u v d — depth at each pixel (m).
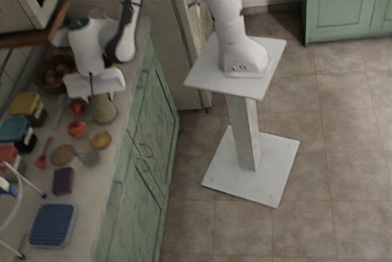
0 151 1.368
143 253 1.753
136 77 1.631
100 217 1.263
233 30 1.438
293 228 1.989
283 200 2.090
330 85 2.482
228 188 2.189
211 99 2.483
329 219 1.976
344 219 1.960
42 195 1.332
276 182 2.147
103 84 1.363
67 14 2.106
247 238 2.010
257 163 2.197
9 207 1.354
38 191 1.310
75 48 1.224
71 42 1.219
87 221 1.253
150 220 1.861
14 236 1.279
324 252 1.887
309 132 2.308
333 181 2.093
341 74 2.515
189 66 2.211
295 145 2.260
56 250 1.215
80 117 1.541
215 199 2.182
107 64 1.656
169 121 2.245
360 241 1.881
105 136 1.437
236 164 2.271
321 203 2.035
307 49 2.713
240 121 1.876
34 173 1.421
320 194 2.065
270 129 2.381
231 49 1.507
